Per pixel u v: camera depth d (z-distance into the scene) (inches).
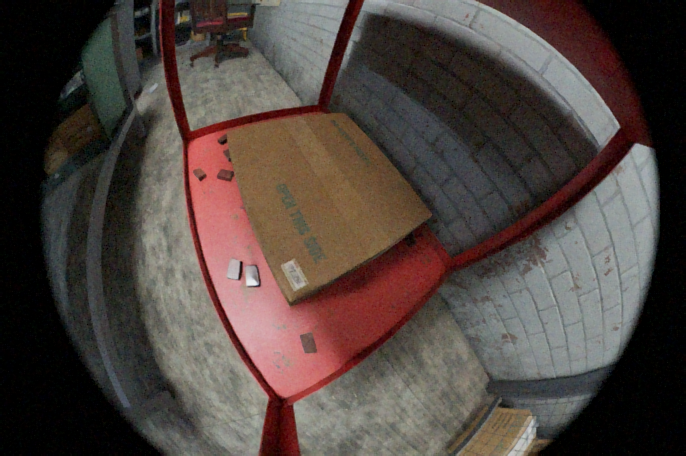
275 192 10.59
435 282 19.45
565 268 9.30
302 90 40.96
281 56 45.11
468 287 20.99
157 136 24.09
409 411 14.21
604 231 5.22
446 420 13.10
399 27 15.90
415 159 22.91
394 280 18.23
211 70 43.62
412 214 13.00
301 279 8.42
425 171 22.26
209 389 9.91
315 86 35.72
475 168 16.62
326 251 9.66
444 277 19.09
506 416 8.56
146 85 31.01
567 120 6.86
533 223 11.13
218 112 32.77
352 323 14.72
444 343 21.43
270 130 13.29
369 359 18.21
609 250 4.53
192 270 17.11
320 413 12.50
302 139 13.74
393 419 13.24
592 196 6.30
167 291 14.19
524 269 13.77
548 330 10.27
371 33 19.41
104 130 13.23
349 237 10.54
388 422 12.87
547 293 11.12
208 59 49.21
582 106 5.00
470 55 11.80
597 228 5.98
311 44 31.16
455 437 10.46
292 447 3.42
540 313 11.69
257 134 12.66
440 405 14.98
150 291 12.88
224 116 32.58
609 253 4.50
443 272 20.53
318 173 12.38
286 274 8.32
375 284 17.43
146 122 24.46
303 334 12.51
